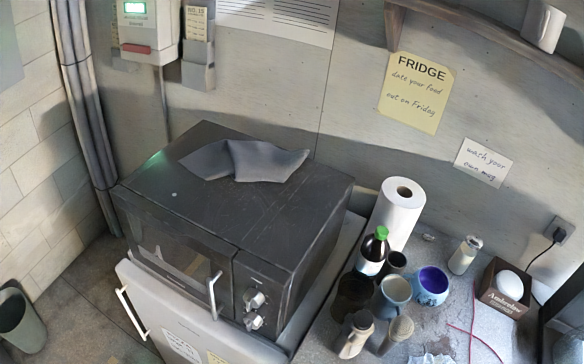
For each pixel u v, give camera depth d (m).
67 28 1.071
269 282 0.634
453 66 0.708
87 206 1.851
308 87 0.958
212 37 0.969
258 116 1.117
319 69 0.902
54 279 1.782
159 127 1.401
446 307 0.853
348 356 0.731
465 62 0.684
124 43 1.005
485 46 0.629
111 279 1.844
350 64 0.847
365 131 0.962
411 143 0.910
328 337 0.783
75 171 1.659
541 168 0.729
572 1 0.422
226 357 0.900
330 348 0.764
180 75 1.154
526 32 0.450
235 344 0.817
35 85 1.186
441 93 0.770
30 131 1.276
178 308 0.865
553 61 0.408
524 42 0.443
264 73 0.994
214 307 0.738
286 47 0.901
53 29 1.116
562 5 0.445
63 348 1.520
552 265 0.869
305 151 0.856
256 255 0.659
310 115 1.019
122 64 1.178
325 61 0.876
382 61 0.798
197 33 0.964
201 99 1.185
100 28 1.169
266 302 0.690
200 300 0.863
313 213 0.741
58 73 1.274
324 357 0.748
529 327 0.813
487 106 0.723
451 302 0.864
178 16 0.963
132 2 0.883
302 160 0.840
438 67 0.730
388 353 0.762
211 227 0.692
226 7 0.887
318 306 0.902
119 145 1.653
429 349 0.771
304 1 0.777
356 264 0.818
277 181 0.788
